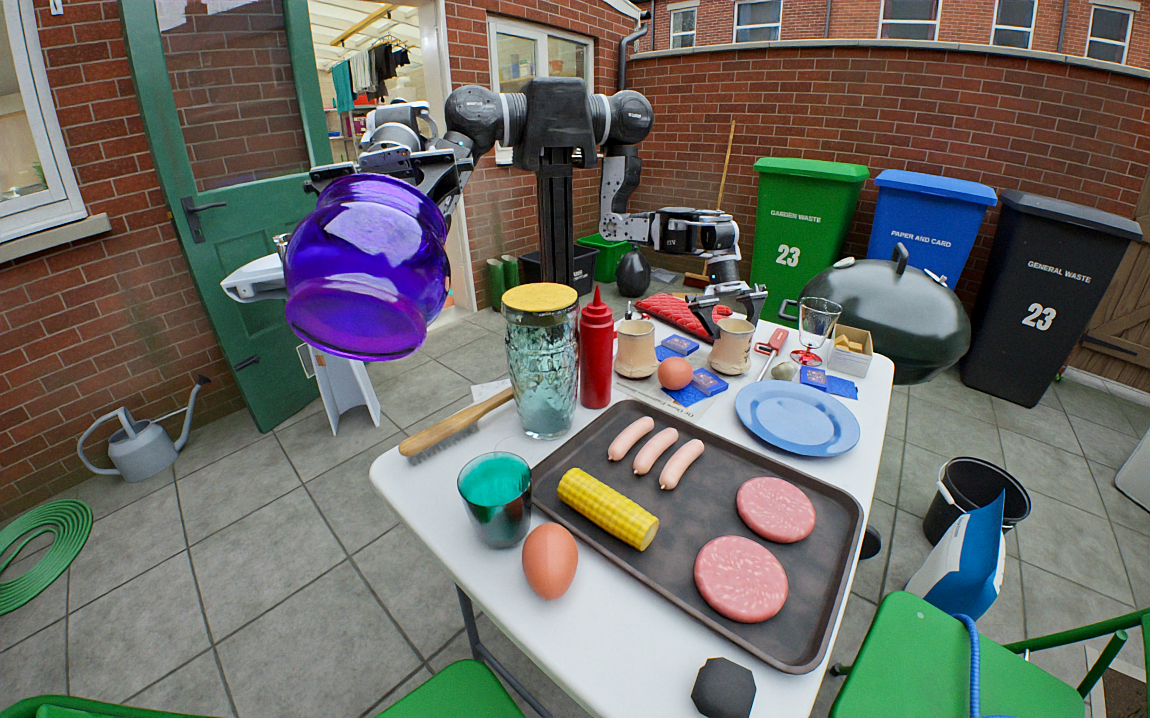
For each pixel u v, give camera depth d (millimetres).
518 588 396
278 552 1159
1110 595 794
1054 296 1430
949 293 872
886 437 1580
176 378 1583
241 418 1786
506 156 2708
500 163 2576
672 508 480
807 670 291
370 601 1040
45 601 857
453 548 439
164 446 1455
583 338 613
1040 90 1521
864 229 2483
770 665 301
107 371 1350
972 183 1626
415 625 986
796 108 2471
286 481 1438
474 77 2265
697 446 546
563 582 365
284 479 1446
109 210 1216
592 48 2958
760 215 2311
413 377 2109
